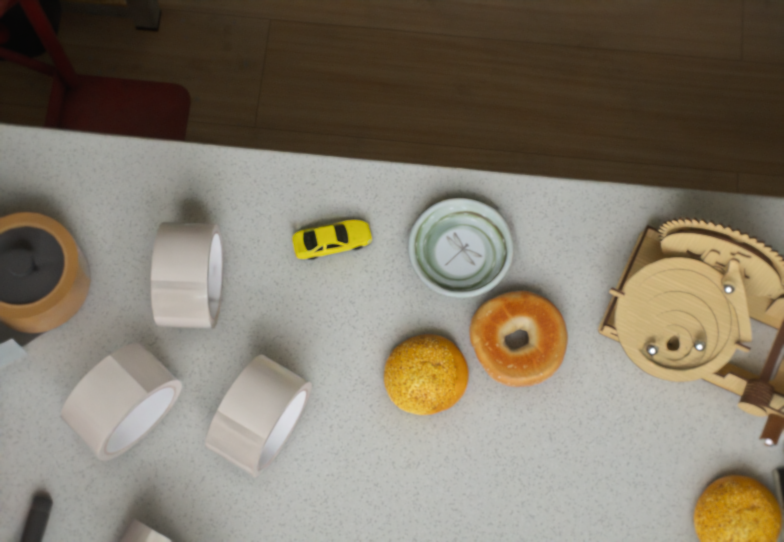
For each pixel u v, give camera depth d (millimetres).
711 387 1174
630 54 2095
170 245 1121
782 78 2080
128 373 1090
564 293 1202
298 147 2052
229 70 2093
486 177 1237
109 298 1204
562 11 2120
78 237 1223
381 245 1218
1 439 1165
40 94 2083
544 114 2065
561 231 1220
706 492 1126
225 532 1139
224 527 1140
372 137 2056
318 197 1233
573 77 2084
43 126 2066
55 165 1245
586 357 1183
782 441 1159
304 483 1151
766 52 2094
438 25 2114
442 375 1144
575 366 1181
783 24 2109
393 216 1226
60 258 1164
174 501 1147
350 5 2127
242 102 2076
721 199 1229
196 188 1237
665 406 1169
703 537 1115
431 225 1210
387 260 1213
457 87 2081
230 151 1248
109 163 1245
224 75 2090
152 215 1229
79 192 1236
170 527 1140
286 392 1086
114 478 1154
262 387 1084
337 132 2059
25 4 1817
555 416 1167
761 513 1105
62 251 1166
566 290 1203
